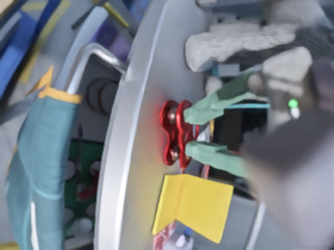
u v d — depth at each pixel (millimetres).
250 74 100
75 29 661
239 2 531
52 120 105
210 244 917
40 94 163
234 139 11272
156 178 183
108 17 571
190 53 226
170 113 182
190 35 265
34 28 370
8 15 72
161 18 165
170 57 194
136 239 145
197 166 379
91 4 703
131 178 138
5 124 402
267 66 75
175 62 210
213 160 132
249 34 178
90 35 510
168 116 188
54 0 268
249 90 104
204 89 376
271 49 165
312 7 148
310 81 52
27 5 365
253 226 397
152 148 170
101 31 526
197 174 389
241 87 107
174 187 225
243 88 106
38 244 81
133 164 140
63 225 106
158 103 175
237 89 111
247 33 180
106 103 651
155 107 170
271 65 72
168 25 181
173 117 183
